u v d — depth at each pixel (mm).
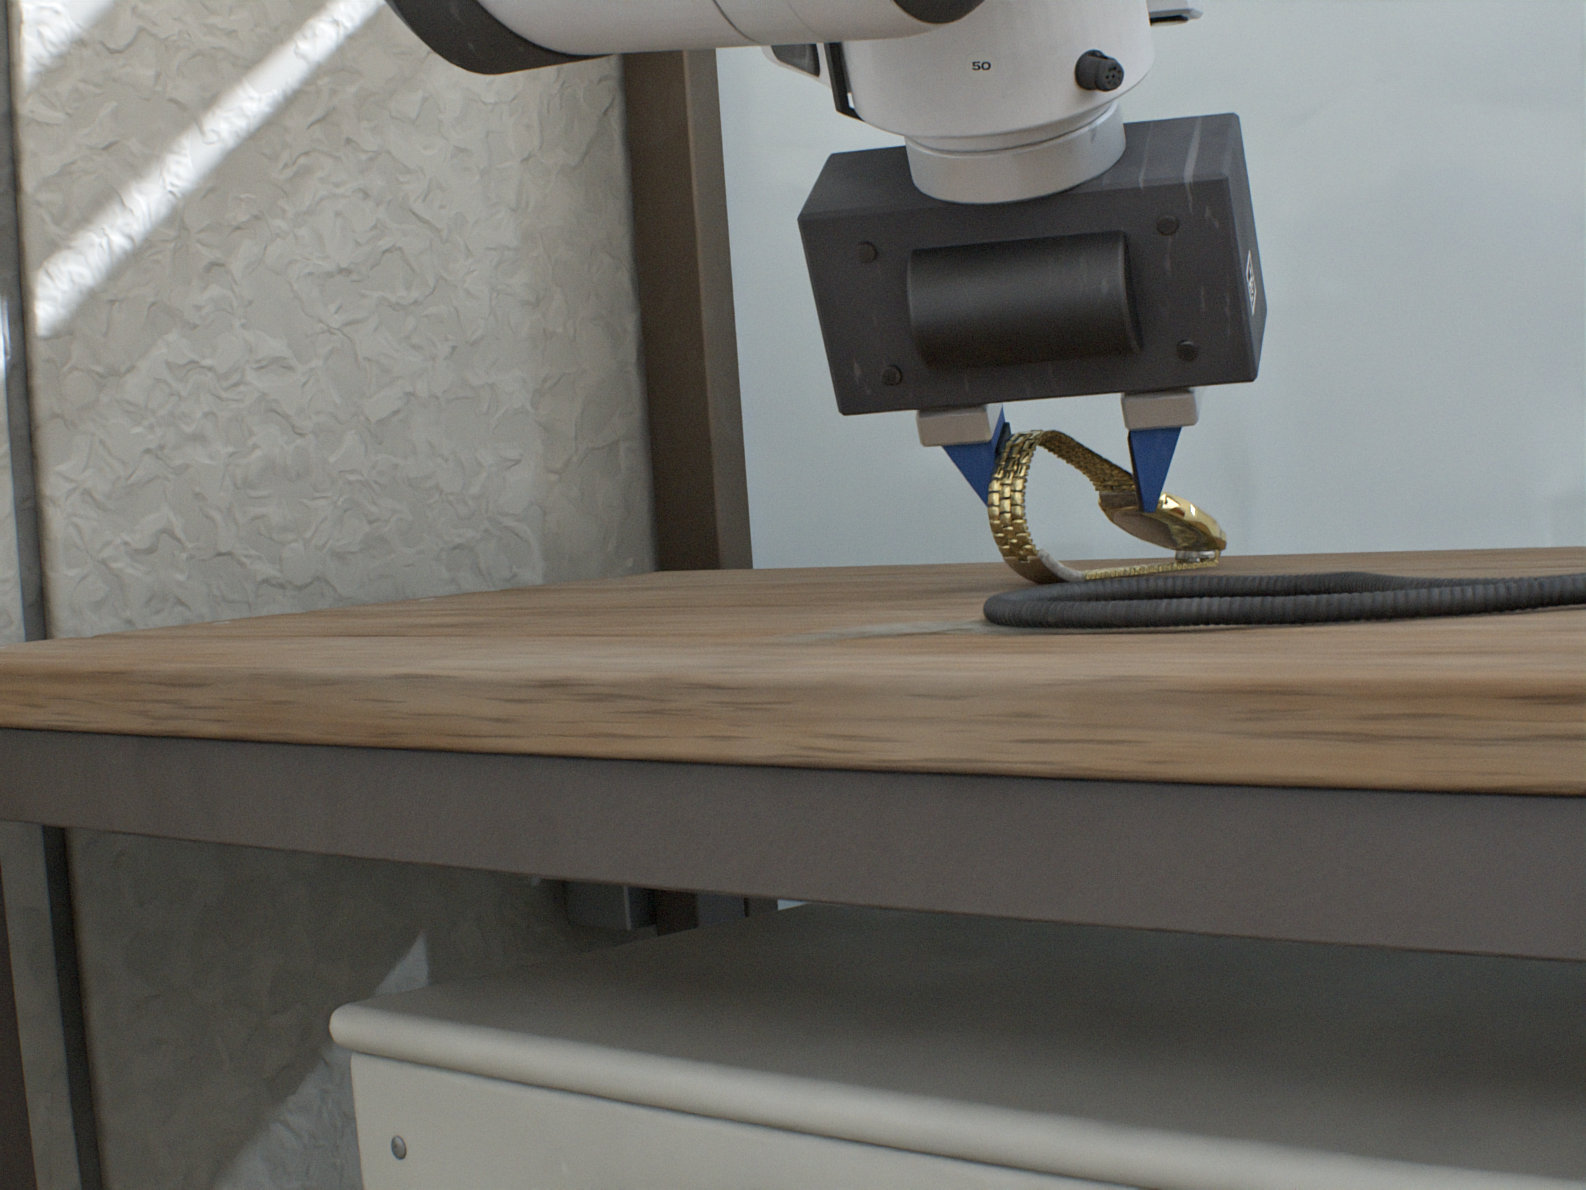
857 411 871
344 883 1115
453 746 700
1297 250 993
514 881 1172
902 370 861
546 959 1183
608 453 1211
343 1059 1112
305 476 1106
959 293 829
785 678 615
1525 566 796
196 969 1067
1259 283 863
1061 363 849
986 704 573
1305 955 812
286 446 1100
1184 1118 633
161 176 1062
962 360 840
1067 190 821
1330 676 517
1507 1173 561
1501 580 650
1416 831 510
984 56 784
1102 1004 768
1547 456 928
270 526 1095
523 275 1181
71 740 849
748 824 637
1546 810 490
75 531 1036
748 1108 715
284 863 1096
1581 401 916
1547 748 481
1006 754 571
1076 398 1072
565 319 1196
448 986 865
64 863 1037
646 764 660
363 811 742
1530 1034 683
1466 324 946
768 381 1189
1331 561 892
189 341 1071
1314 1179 590
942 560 1127
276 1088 1090
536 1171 785
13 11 1021
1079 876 569
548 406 1189
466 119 1162
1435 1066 660
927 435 880
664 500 1215
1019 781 578
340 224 1119
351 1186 1113
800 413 1177
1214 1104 644
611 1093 755
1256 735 526
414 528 1141
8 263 1025
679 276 1197
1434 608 630
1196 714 535
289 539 1101
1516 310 931
